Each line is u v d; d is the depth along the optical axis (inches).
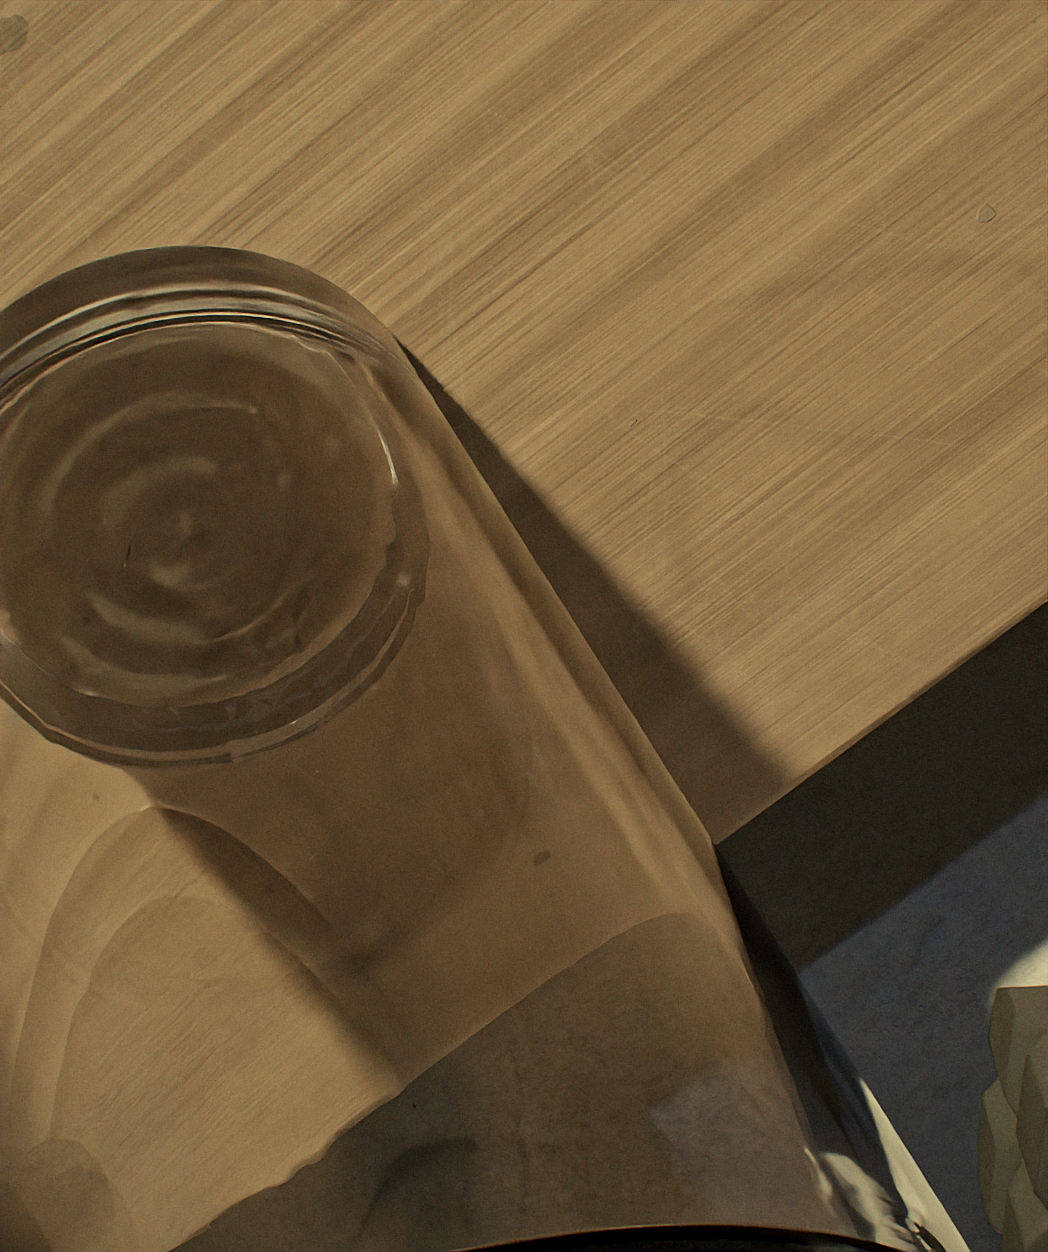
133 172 10.80
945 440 12.66
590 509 12.38
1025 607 13.41
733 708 13.31
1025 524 13.09
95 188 10.79
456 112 11.01
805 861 18.57
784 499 12.62
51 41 10.36
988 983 16.98
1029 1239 6.56
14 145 10.58
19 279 10.95
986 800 17.89
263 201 11.03
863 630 13.22
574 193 11.38
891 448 12.60
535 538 12.40
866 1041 17.30
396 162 11.08
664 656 13.00
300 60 10.69
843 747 13.67
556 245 11.51
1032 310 12.34
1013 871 17.39
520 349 11.77
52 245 10.89
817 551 12.86
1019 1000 6.81
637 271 11.68
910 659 13.42
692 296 11.83
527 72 10.98
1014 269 12.17
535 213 11.39
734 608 12.94
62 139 10.62
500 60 10.92
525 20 10.83
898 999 17.35
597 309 11.75
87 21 10.35
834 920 18.09
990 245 12.06
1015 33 11.43
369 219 11.20
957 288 12.16
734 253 11.75
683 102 11.24
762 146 11.47
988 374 12.49
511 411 11.95
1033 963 16.85
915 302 12.15
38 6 10.26
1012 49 11.48
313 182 11.03
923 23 11.29
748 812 13.76
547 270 11.57
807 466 12.54
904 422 12.53
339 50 10.71
